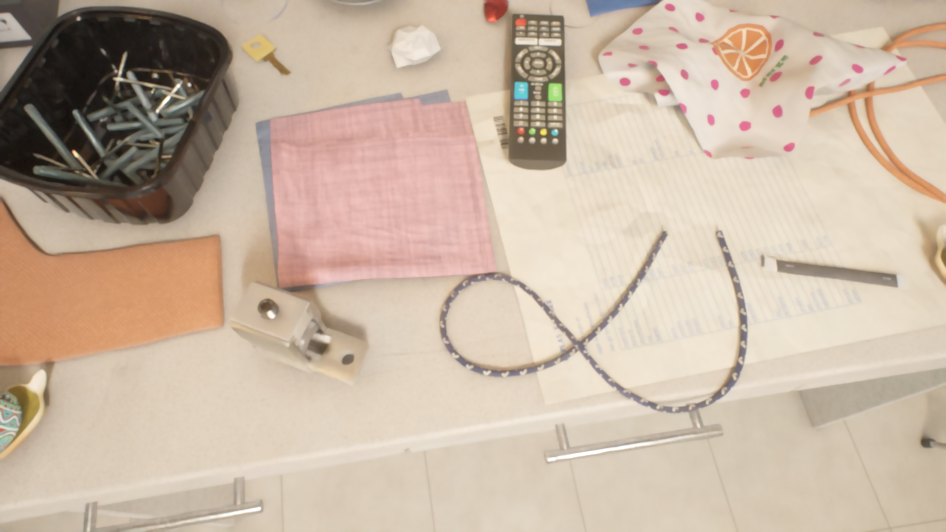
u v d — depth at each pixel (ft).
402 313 1.609
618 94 1.902
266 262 1.668
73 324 1.562
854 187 1.765
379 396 1.519
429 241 1.663
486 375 1.533
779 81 1.748
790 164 1.797
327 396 1.519
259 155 1.809
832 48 1.684
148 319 1.570
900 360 1.564
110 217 1.635
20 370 1.545
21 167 1.670
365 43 1.987
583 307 1.613
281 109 1.878
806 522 4.159
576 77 1.933
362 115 1.850
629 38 1.906
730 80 1.852
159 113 1.787
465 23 2.024
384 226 1.679
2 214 1.701
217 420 1.495
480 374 1.542
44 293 1.595
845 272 1.632
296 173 1.745
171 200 1.612
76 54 1.794
